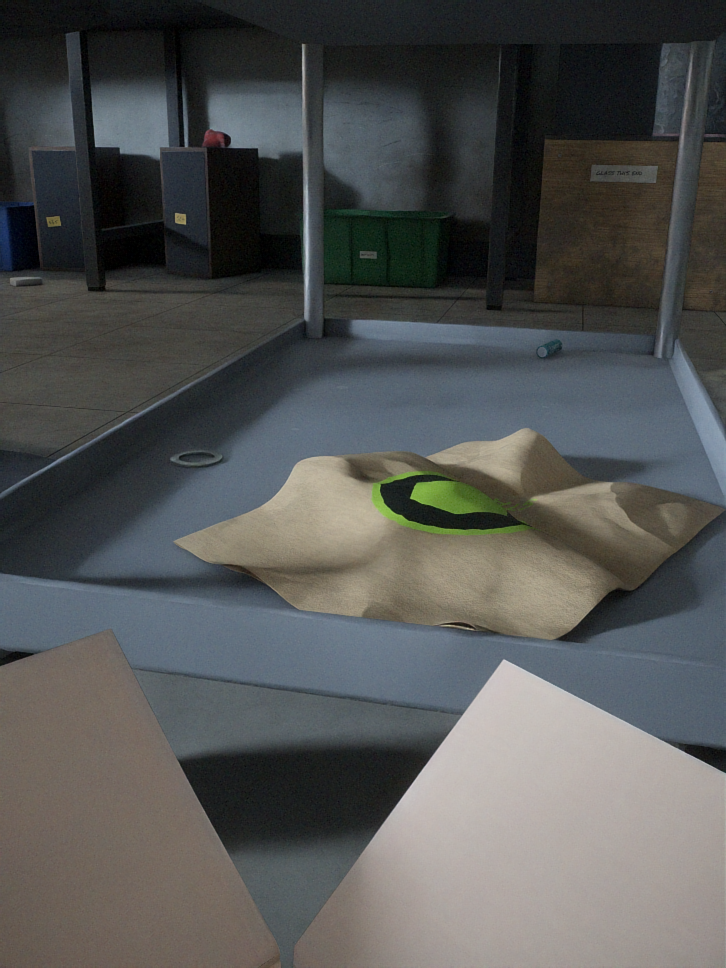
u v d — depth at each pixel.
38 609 0.435
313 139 1.044
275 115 2.903
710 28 0.837
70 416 1.331
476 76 2.734
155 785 0.269
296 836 0.518
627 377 0.946
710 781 0.234
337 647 0.405
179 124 2.910
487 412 0.809
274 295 2.485
